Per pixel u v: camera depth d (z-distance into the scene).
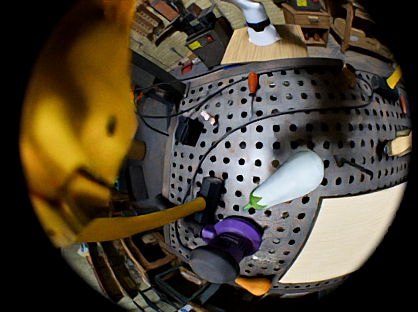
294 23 0.611
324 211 0.116
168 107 1.759
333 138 0.153
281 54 0.371
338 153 0.140
